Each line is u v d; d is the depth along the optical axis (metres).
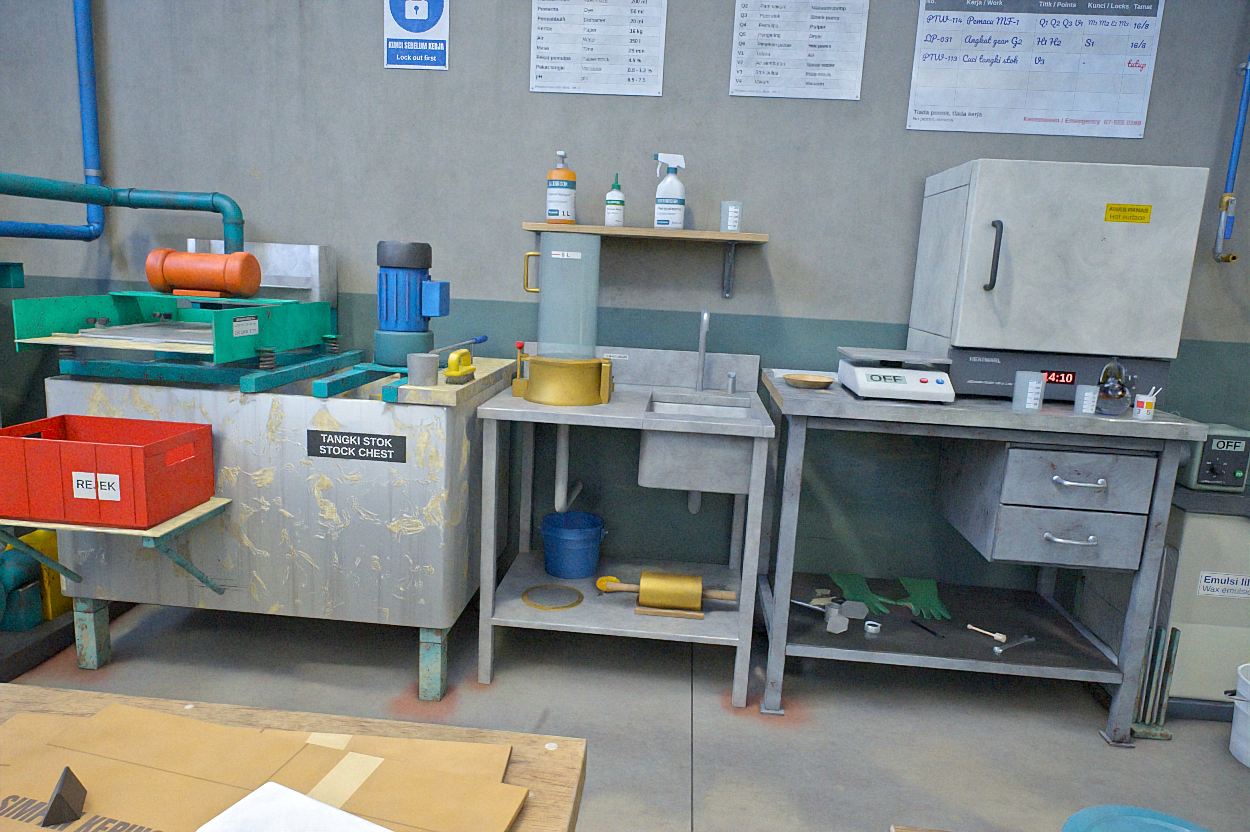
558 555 2.590
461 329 2.761
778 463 2.750
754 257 2.637
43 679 2.228
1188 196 2.036
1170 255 2.064
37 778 0.572
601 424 2.140
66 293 2.859
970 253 2.104
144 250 2.807
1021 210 2.076
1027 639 2.311
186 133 2.724
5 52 2.727
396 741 0.648
